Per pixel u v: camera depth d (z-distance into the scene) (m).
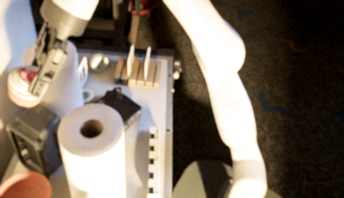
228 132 0.747
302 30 2.625
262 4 2.885
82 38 1.765
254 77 2.157
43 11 0.492
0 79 0.797
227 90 0.713
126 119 0.864
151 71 1.031
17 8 0.866
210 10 0.553
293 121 1.900
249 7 2.828
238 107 0.717
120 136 0.578
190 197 1.171
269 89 2.084
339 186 1.609
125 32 1.836
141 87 1.012
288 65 2.280
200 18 0.551
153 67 1.046
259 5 2.867
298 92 2.085
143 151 0.846
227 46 0.587
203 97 1.984
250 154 0.874
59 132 0.574
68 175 0.614
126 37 1.812
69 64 0.708
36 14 1.370
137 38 2.370
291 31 2.602
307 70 2.256
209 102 1.958
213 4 2.816
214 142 1.745
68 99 0.757
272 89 2.086
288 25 2.664
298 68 2.264
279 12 2.806
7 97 0.841
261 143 1.765
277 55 2.354
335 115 1.962
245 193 0.865
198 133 1.780
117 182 0.638
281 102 2.006
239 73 2.175
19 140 0.725
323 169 1.675
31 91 0.523
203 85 2.062
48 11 0.486
